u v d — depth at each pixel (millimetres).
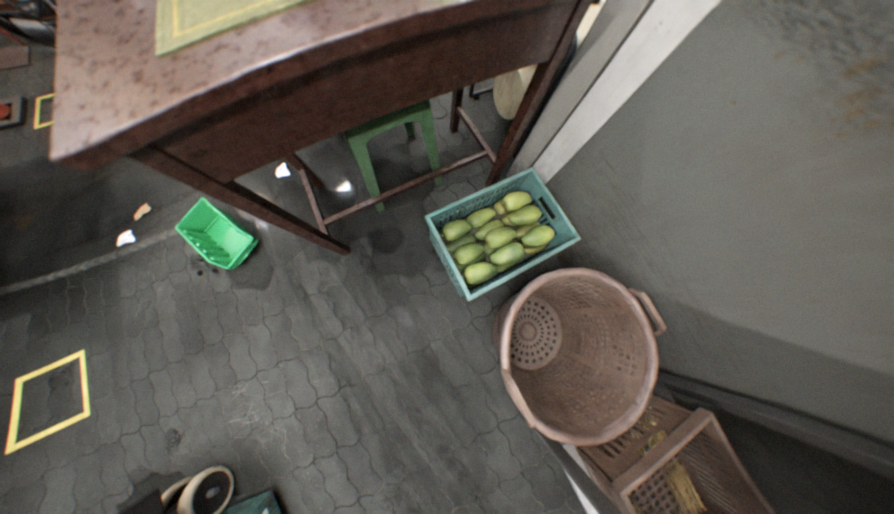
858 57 195
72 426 713
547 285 722
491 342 852
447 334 857
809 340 299
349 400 788
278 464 721
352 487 711
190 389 773
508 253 717
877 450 269
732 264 370
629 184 509
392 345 842
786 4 213
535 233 742
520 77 809
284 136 327
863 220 224
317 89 288
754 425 420
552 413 558
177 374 784
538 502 707
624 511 389
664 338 588
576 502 705
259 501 619
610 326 652
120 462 689
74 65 209
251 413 762
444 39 304
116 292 857
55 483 667
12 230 918
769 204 291
